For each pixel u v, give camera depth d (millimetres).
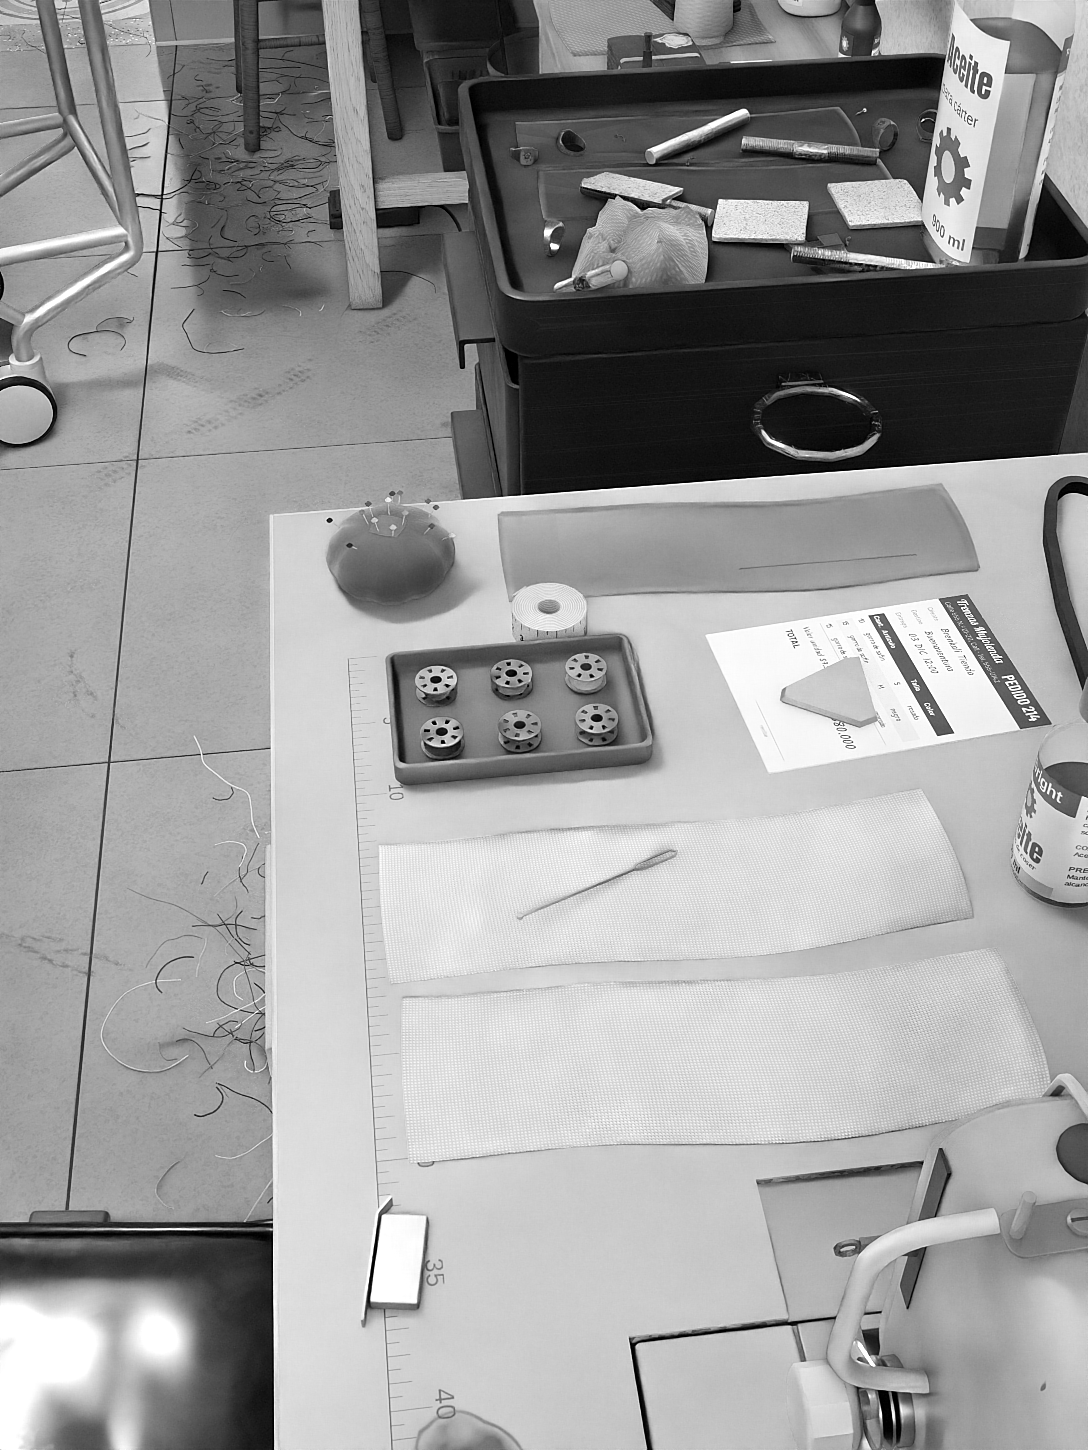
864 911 746
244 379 2474
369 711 842
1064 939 735
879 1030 699
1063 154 1250
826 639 880
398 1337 604
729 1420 581
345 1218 638
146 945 1704
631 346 1091
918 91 1352
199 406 2423
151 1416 885
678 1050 692
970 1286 396
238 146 3042
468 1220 637
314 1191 646
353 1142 662
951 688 852
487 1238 632
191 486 2280
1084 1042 695
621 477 1167
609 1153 658
